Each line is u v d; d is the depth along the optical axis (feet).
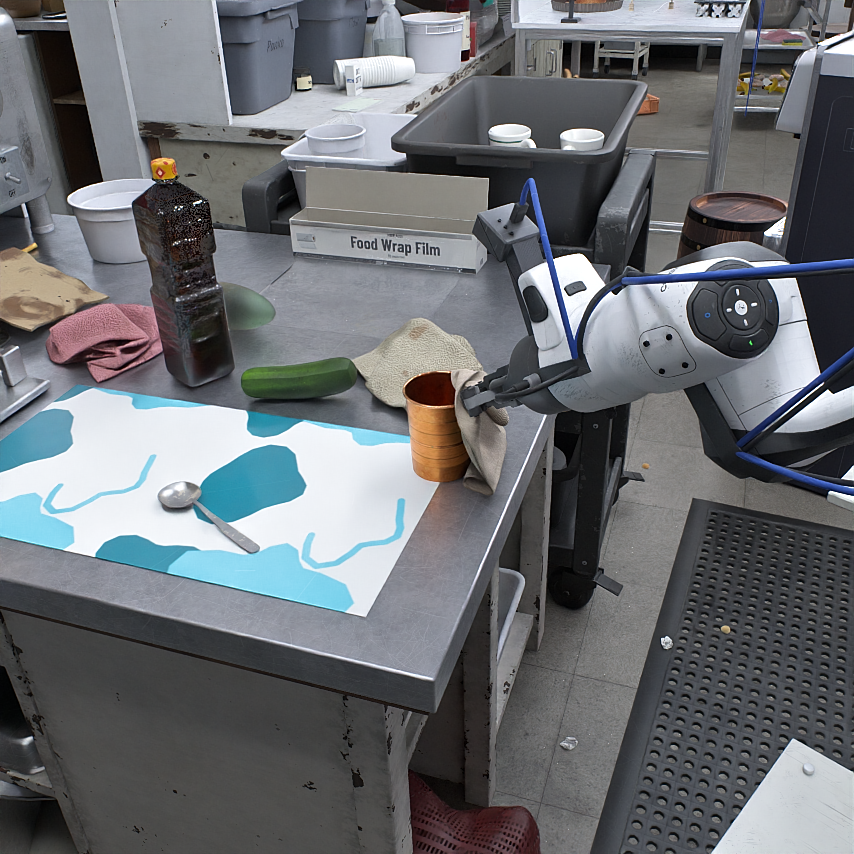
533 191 2.323
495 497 3.121
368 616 2.638
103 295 4.716
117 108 8.548
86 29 8.230
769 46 16.754
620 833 4.871
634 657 5.994
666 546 6.962
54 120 13.226
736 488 7.581
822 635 6.075
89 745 3.547
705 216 9.155
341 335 4.261
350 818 3.214
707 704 5.602
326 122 6.061
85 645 3.195
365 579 2.772
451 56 10.185
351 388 3.817
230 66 8.377
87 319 4.042
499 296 4.597
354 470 3.283
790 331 2.206
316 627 2.606
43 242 5.503
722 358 1.979
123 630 2.765
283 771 3.199
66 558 2.907
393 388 3.672
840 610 6.312
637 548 6.952
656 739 5.419
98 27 8.181
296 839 3.407
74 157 13.589
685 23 10.018
